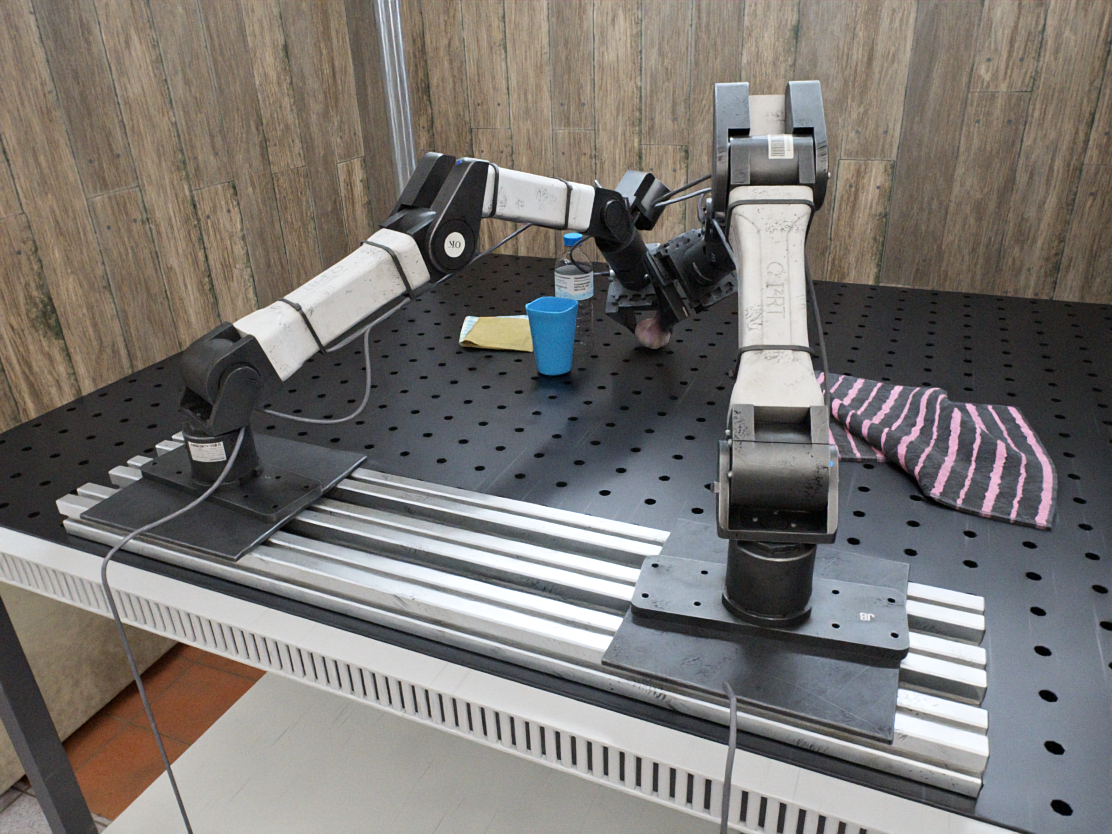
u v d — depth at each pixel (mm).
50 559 812
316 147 1530
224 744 1448
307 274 1560
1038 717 586
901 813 525
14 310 1060
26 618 1594
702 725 591
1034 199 1336
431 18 1622
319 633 700
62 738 1706
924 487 850
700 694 595
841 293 1456
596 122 1575
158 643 1916
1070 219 1327
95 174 1135
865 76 1361
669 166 1554
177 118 1243
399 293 874
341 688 696
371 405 1103
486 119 1664
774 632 597
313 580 712
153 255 1240
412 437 1015
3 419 1068
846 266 1499
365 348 854
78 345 1149
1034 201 1337
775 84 1421
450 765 1390
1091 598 699
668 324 1149
